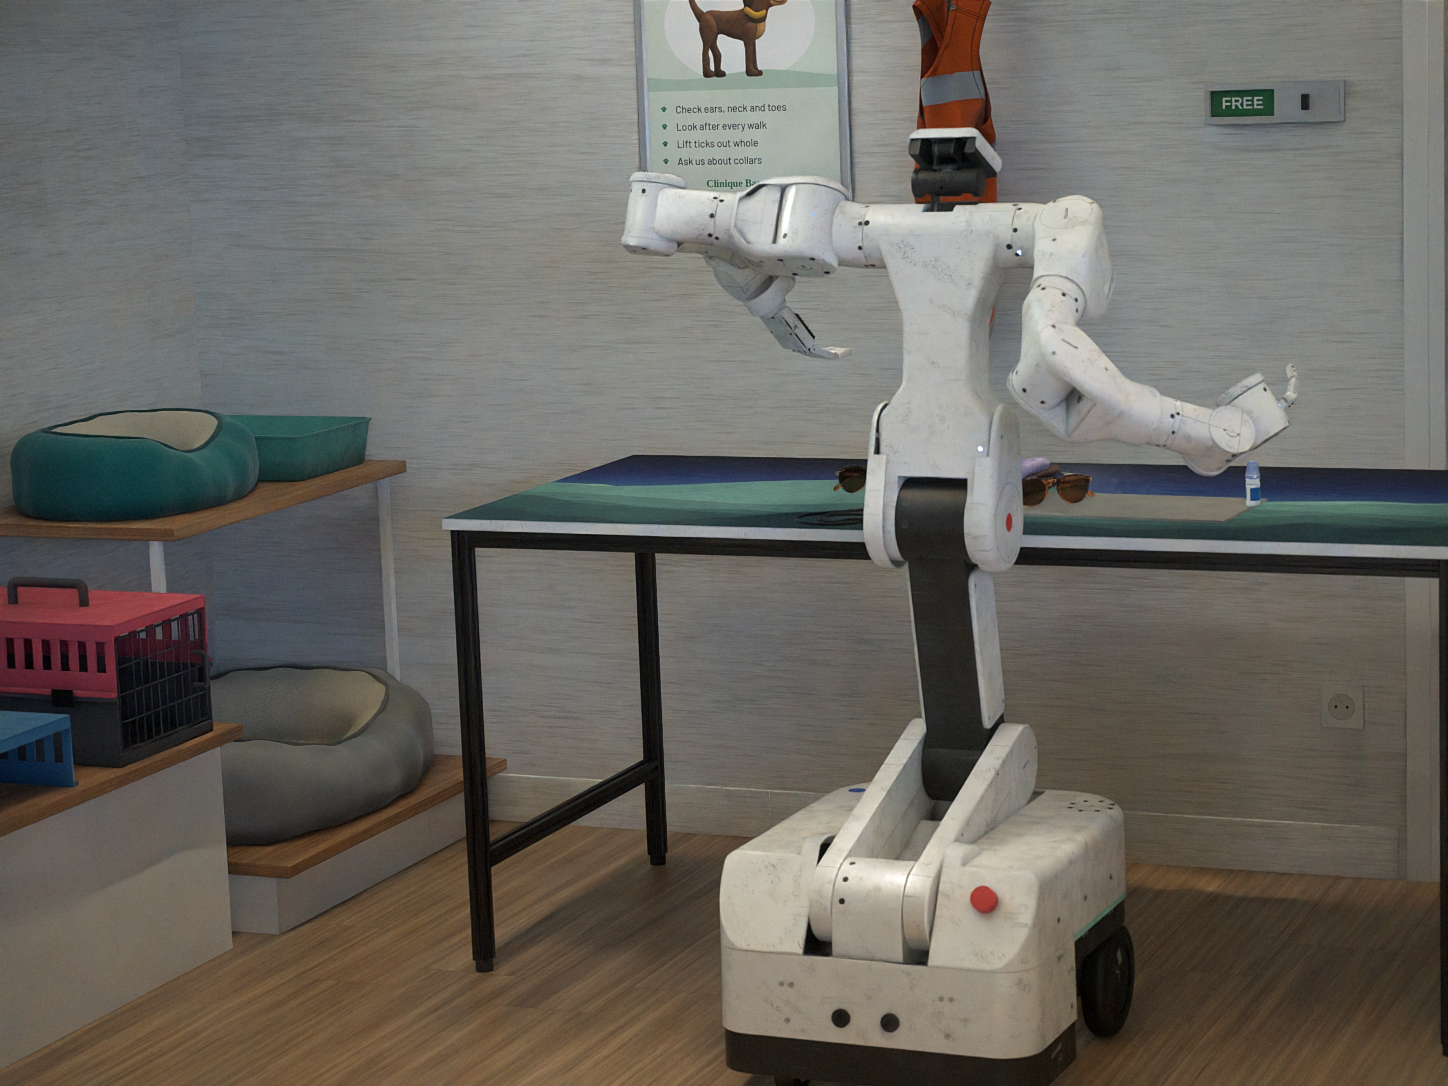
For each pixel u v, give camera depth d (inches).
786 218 205.80
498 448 267.79
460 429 268.86
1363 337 239.02
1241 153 240.32
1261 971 223.02
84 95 260.78
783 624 260.49
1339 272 238.94
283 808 244.71
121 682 235.70
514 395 266.45
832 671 259.51
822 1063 198.04
